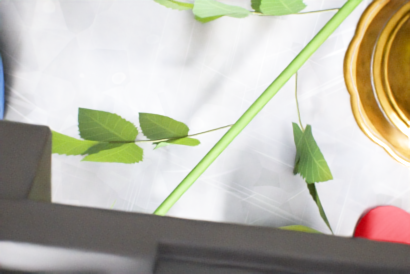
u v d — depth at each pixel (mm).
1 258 62
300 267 66
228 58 391
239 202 392
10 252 62
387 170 388
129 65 394
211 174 392
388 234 387
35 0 396
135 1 394
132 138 356
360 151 388
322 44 389
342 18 352
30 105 397
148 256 62
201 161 359
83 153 339
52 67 396
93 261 62
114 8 394
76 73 396
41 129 74
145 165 394
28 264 62
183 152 393
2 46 397
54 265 63
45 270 63
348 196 389
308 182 372
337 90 389
